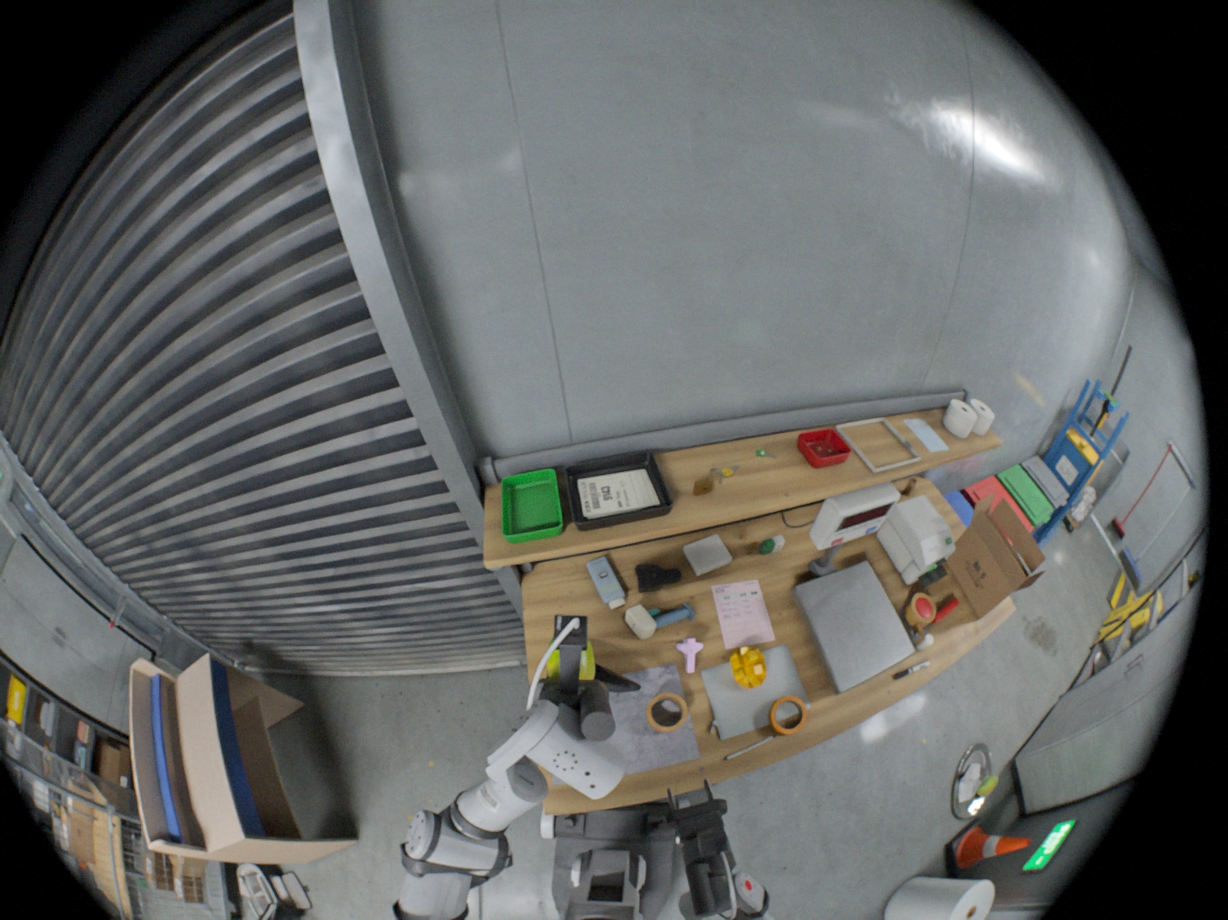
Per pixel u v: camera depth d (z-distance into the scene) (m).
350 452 0.732
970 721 0.985
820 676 0.789
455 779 1.358
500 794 0.325
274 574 1.008
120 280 0.277
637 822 1.045
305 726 1.513
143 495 0.656
